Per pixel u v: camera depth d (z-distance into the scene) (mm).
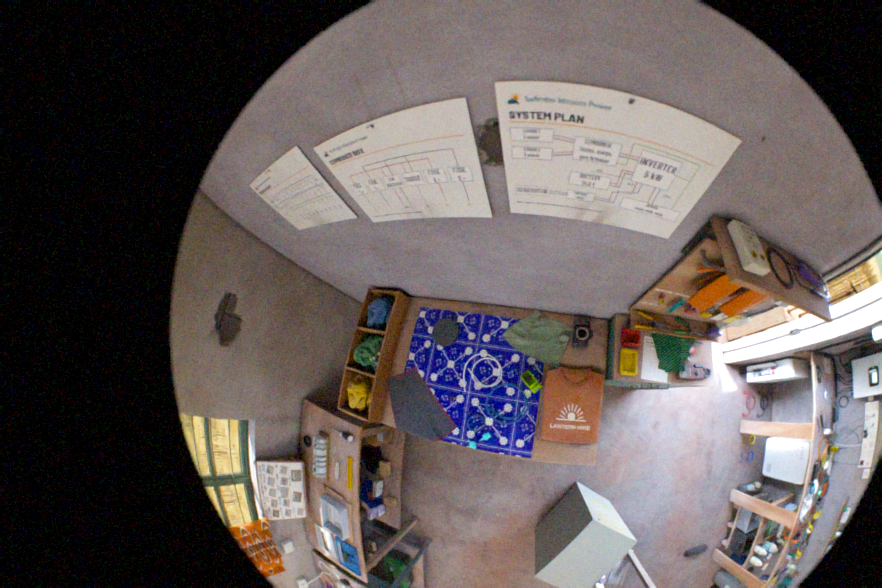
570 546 861
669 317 829
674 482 1458
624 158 276
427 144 276
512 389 960
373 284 982
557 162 310
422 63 134
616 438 1605
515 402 943
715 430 1579
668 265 543
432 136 261
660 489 1447
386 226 517
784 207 222
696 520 1307
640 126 214
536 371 983
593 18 78
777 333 1124
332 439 796
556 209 426
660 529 1317
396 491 1268
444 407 931
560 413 898
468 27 93
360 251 653
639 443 1586
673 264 533
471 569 1214
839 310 541
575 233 500
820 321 705
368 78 129
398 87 163
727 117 144
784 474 1022
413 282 917
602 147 266
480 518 1396
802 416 1123
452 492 1461
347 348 1263
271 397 617
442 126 244
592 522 908
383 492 1254
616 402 1693
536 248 586
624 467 1529
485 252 633
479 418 920
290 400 751
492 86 186
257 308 535
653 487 1458
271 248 559
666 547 1242
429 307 1075
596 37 104
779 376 1213
